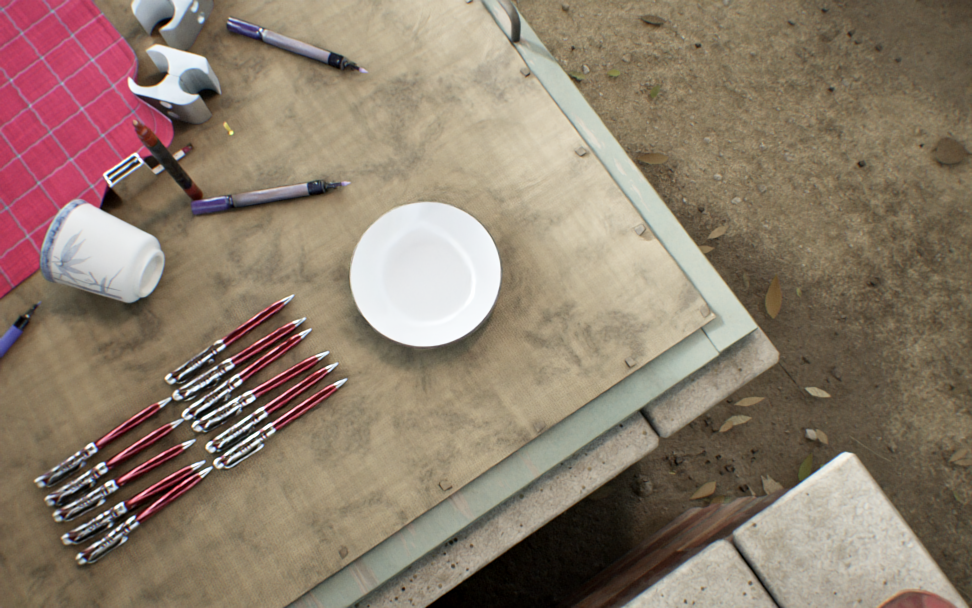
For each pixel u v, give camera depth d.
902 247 1.514
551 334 0.814
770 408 1.452
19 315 0.830
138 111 0.876
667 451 1.438
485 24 0.896
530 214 0.844
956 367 1.462
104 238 0.774
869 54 1.605
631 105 1.587
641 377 0.808
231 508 0.782
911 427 1.440
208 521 0.779
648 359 0.806
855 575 0.784
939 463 1.424
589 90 1.599
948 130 1.565
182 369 0.803
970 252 1.510
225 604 0.762
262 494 0.784
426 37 0.892
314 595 0.767
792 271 1.507
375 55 0.889
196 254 0.842
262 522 0.777
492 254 0.804
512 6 0.858
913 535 0.795
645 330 0.814
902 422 1.442
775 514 0.799
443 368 0.809
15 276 0.838
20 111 0.881
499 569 1.398
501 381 0.805
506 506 0.807
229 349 0.818
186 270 0.839
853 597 0.780
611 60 1.612
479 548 0.799
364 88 0.880
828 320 1.485
